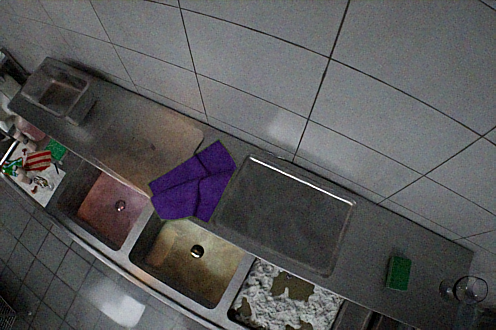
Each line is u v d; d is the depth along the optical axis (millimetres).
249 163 853
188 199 804
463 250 748
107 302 2081
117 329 2002
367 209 804
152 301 2097
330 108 548
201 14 475
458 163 473
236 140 885
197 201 810
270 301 1396
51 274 2144
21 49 1168
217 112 807
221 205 795
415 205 705
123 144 875
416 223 796
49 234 2275
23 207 2364
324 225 785
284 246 765
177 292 1346
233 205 808
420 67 353
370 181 722
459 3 242
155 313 2063
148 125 898
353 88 466
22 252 2203
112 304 2076
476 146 410
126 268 1385
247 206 806
